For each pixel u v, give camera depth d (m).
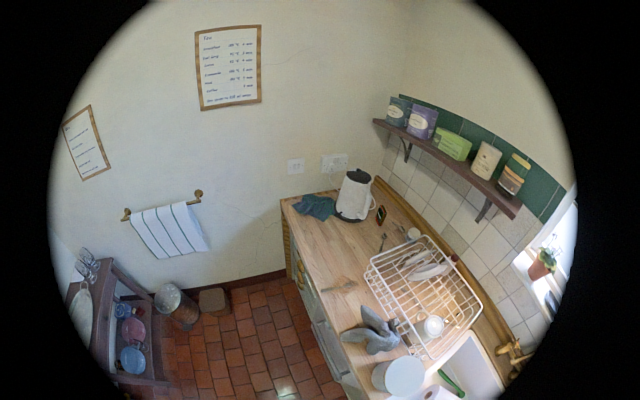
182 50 0.356
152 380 0.506
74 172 0.338
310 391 0.840
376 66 0.641
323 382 0.898
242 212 0.936
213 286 1.298
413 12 0.429
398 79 0.713
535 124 0.225
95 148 0.363
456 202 0.635
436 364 0.370
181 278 1.095
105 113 0.325
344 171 1.009
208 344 1.011
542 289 0.254
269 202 0.962
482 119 0.422
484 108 0.396
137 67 0.303
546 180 0.235
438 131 0.524
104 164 0.427
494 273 0.463
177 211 0.677
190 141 0.597
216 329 1.122
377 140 0.941
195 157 0.649
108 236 0.625
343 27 0.481
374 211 0.940
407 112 0.658
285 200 0.963
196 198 0.718
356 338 0.457
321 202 0.947
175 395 0.591
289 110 0.679
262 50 0.475
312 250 0.732
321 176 0.974
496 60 0.254
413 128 0.611
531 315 0.252
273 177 0.870
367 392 0.330
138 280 0.930
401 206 0.948
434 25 0.391
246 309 1.298
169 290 0.956
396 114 0.673
